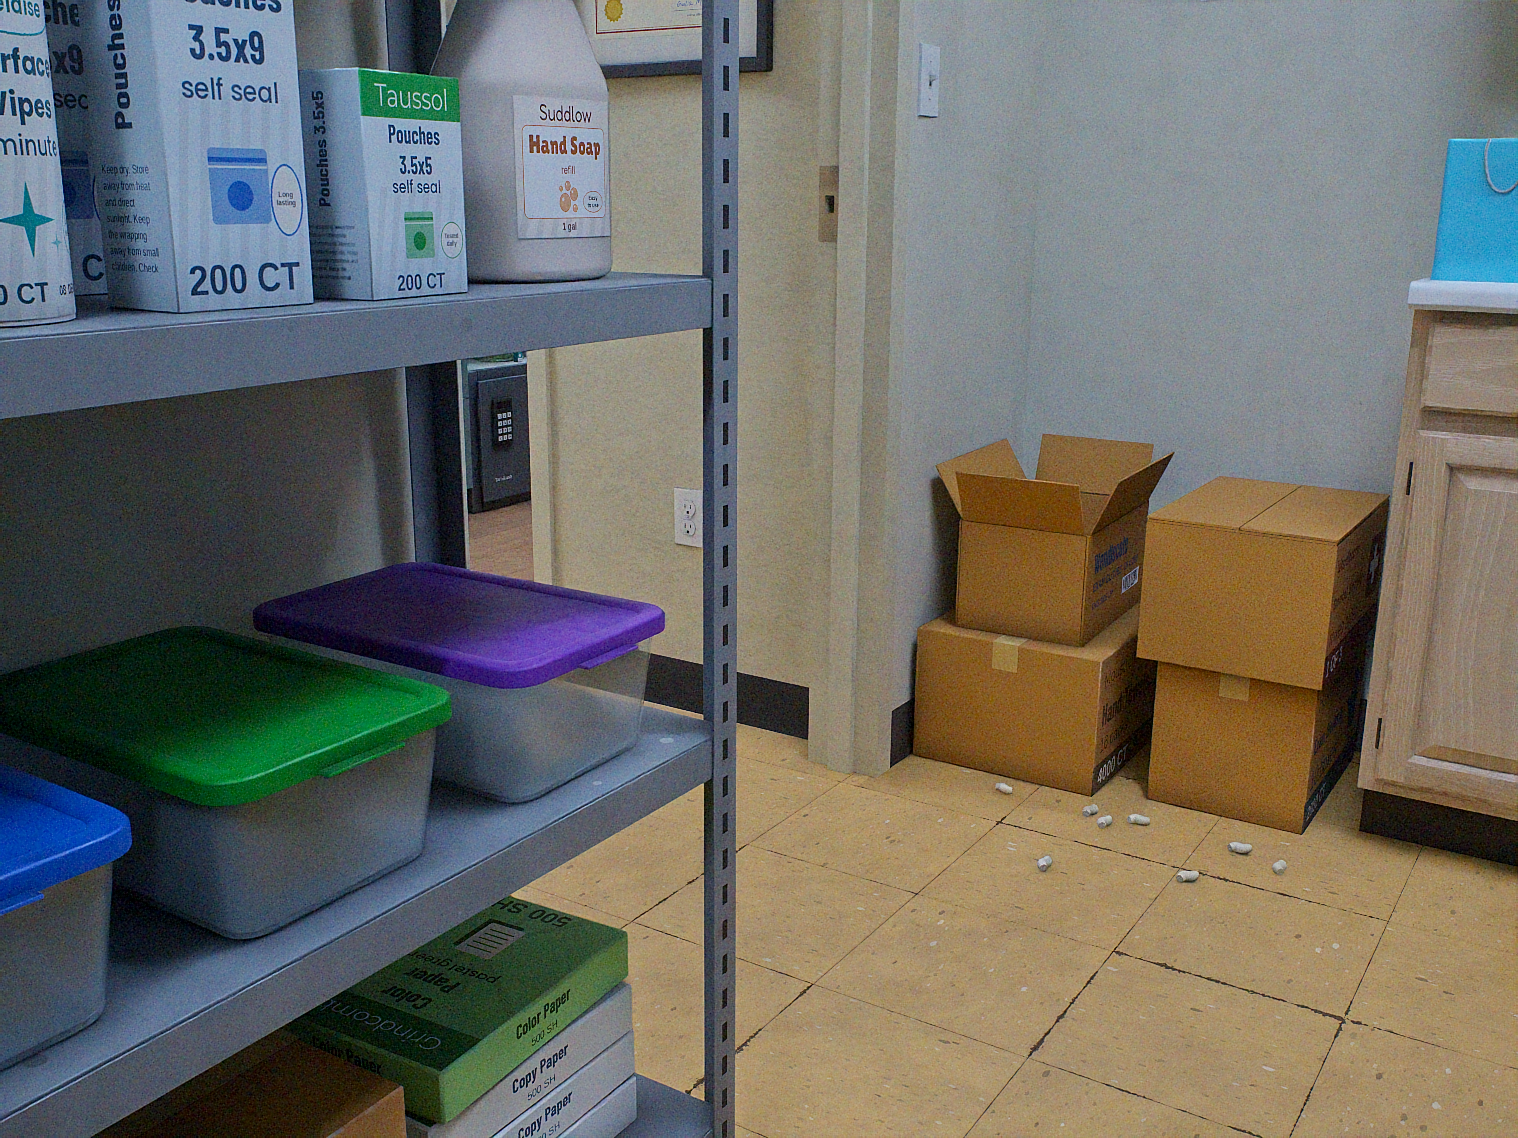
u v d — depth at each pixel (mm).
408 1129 1228
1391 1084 1712
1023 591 2558
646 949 2004
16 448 1175
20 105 765
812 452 2643
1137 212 2756
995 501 2523
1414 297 2073
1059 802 2495
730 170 1246
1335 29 2505
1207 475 2788
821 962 1973
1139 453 2787
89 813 875
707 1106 1499
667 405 2800
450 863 1100
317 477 1441
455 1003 1305
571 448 2956
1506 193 2056
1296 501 2496
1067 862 2273
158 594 1307
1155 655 2420
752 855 2289
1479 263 2093
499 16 1116
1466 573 2131
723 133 1230
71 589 1234
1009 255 2787
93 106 874
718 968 1424
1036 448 2969
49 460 1201
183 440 1306
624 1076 1449
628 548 2929
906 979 1932
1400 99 2473
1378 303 2559
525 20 1124
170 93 841
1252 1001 1885
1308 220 2593
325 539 1461
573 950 1398
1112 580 2631
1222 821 2424
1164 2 2650
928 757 2681
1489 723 2157
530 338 1067
